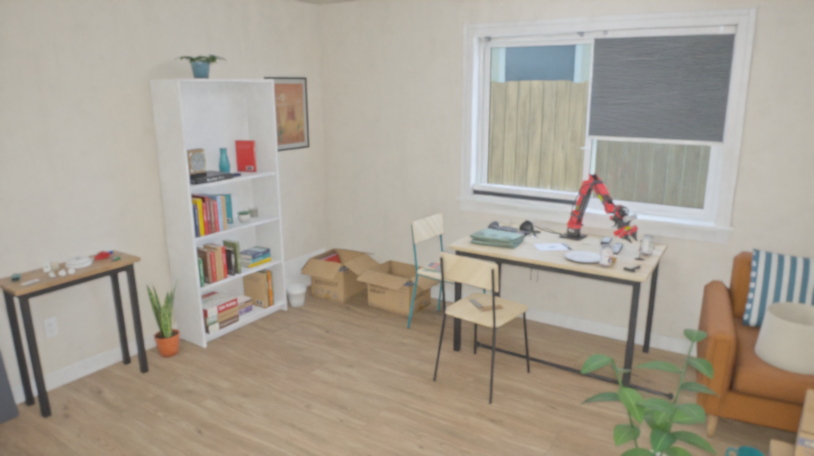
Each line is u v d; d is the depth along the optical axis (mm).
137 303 3319
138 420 2926
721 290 3098
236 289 4330
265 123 4104
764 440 2715
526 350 3378
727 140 3252
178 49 3659
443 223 4485
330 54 4759
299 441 2763
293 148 4649
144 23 3432
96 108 3252
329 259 4794
